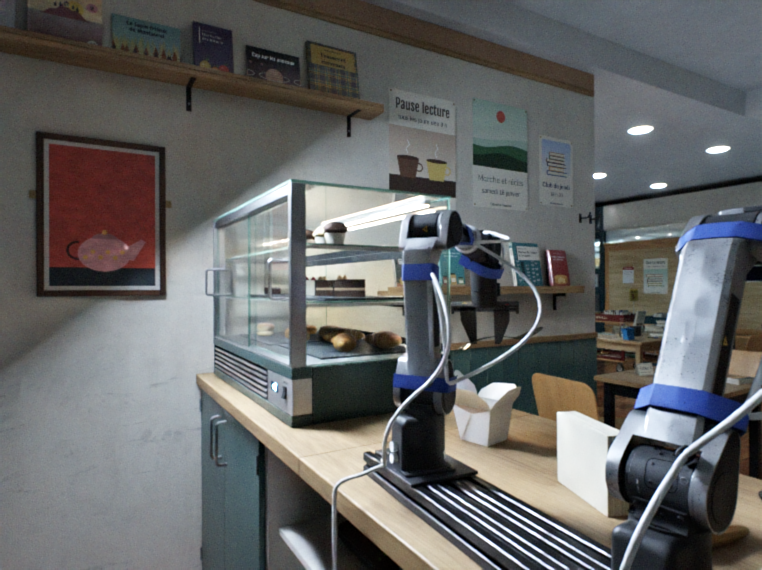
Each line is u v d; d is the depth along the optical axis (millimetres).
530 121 2991
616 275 9231
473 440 1124
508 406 1132
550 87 3078
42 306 1776
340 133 2362
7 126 1726
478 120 2783
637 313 5477
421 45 2581
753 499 824
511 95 2914
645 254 8748
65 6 1785
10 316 1730
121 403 1900
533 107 3004
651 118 4758
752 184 7300
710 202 7793
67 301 1813
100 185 1858
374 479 901
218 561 1773
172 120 1992
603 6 2839
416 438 824
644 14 2925
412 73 2567
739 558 647
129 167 1907
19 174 1743
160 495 1967
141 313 1935
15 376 1736
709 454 436
